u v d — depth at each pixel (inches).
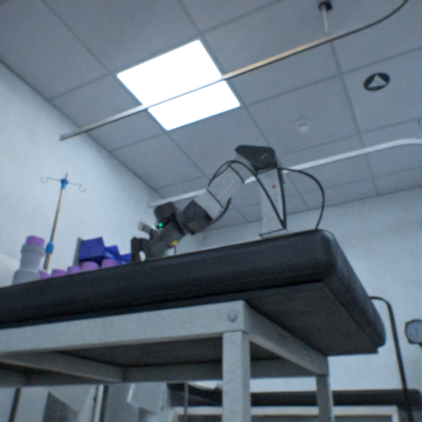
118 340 26.99
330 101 101.89
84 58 92.00
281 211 41.00
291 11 80.68
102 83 98.44
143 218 132.04
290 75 94.91
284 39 86.38
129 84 98.47
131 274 27.76
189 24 83.77
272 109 104.84
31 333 30.97
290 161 124.34
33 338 30.65
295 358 31.82
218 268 24.78
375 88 97.75
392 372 116.35
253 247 24.35
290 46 87.89
